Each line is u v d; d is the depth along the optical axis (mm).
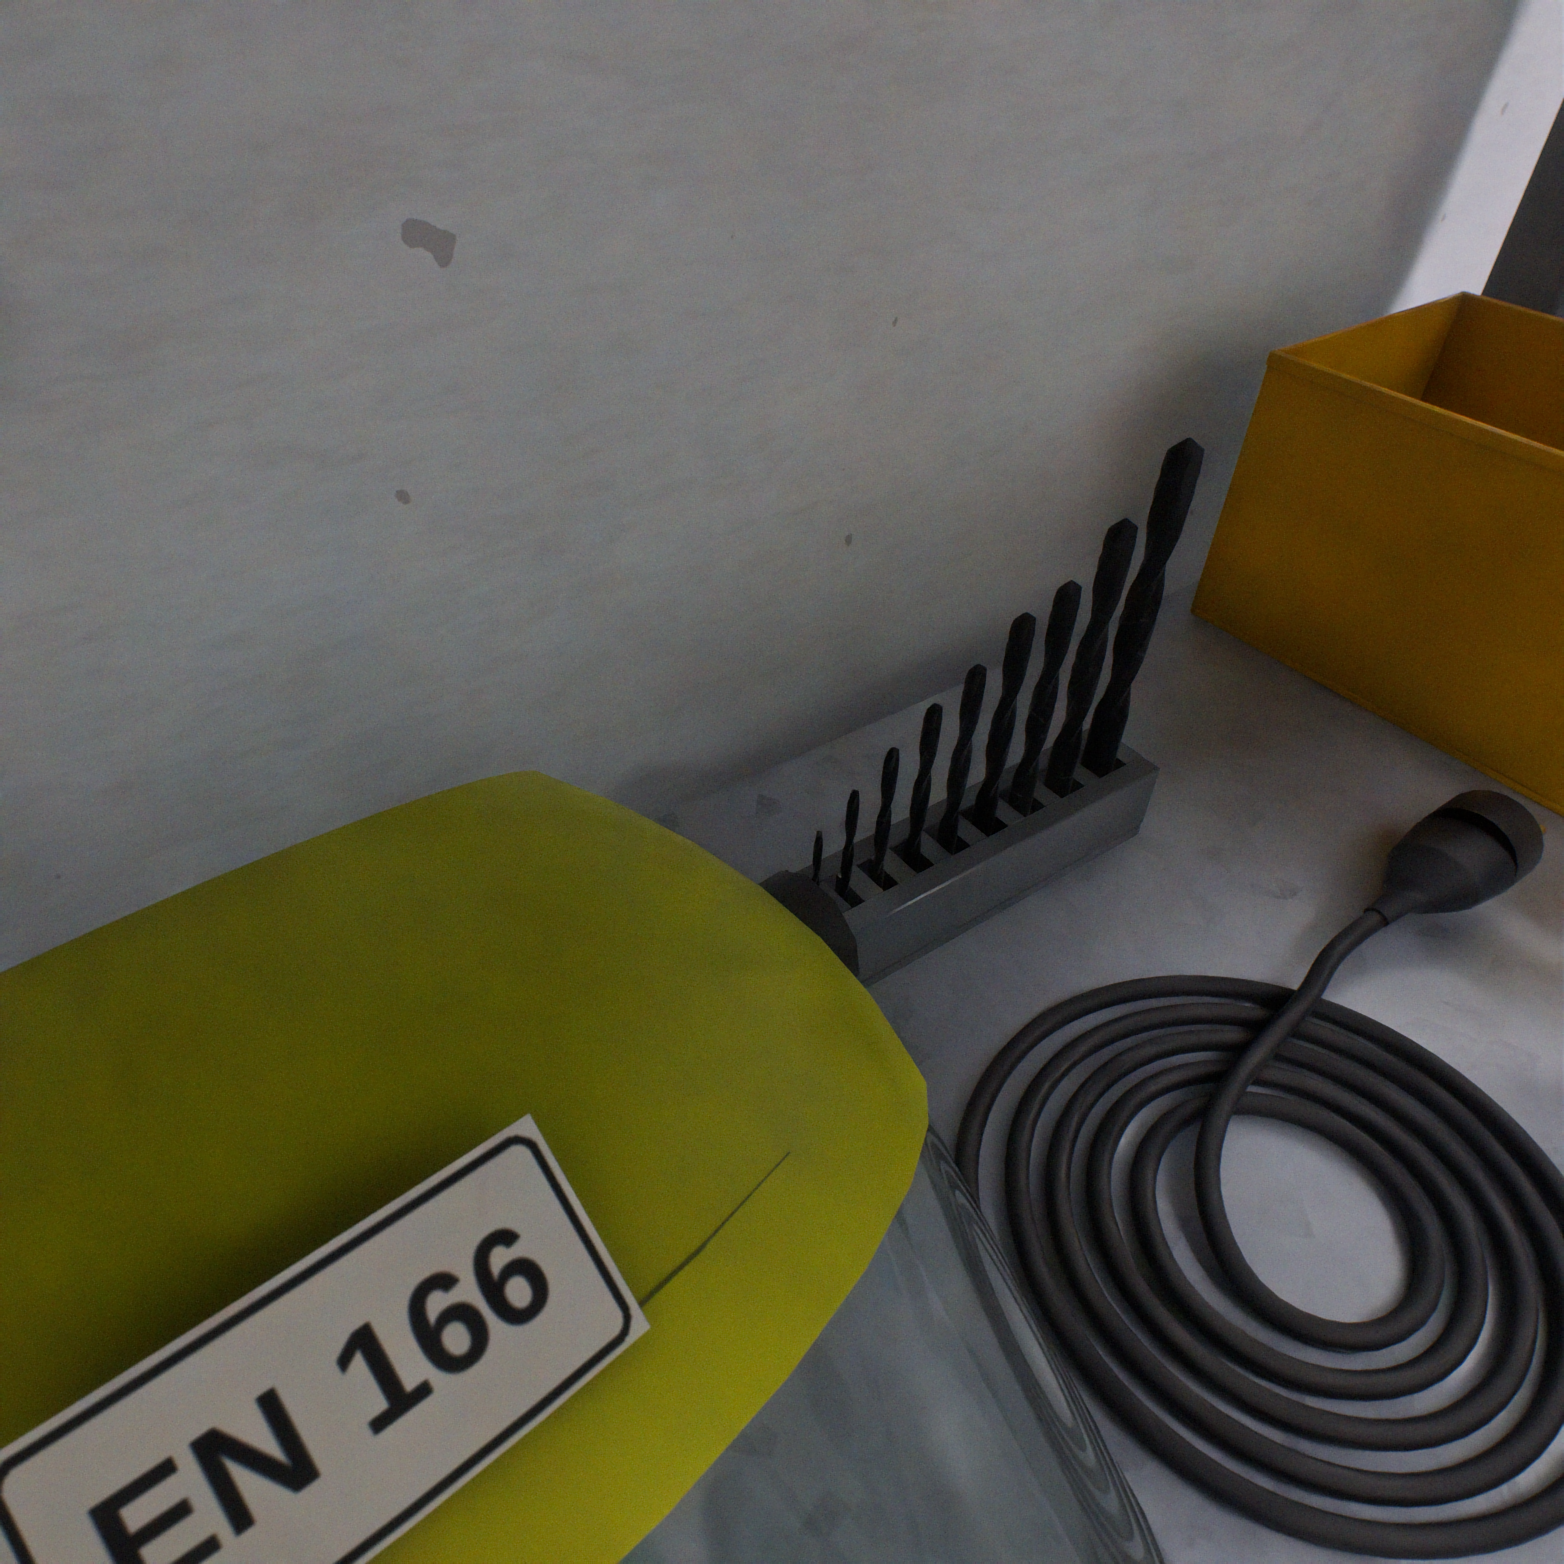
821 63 385
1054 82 446
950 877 382
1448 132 616
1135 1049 363
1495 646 458
